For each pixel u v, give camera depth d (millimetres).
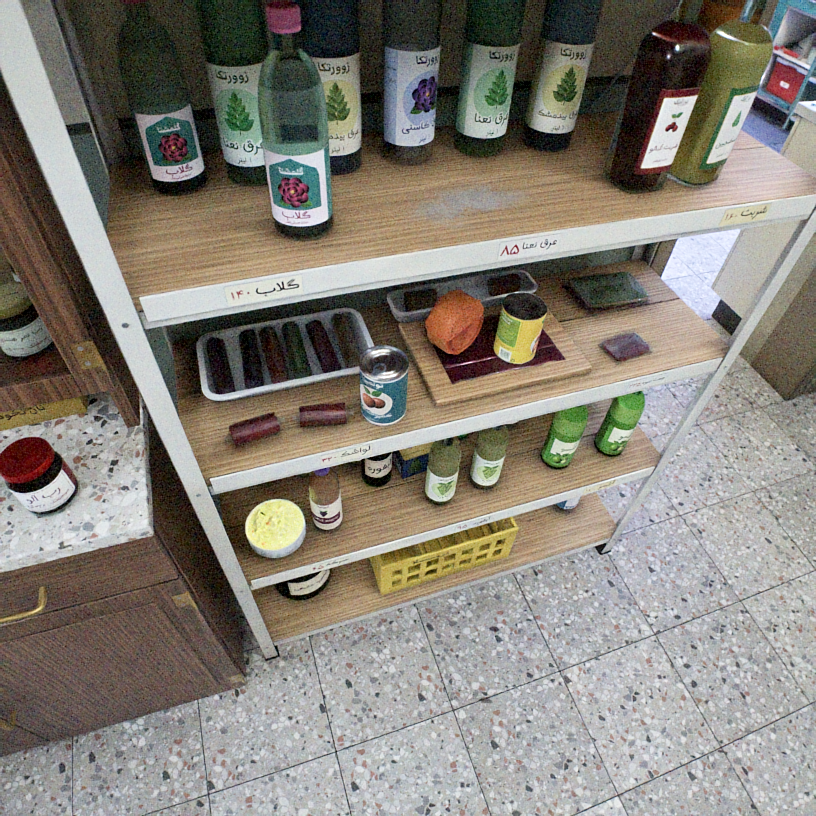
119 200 719
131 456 821
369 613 1451
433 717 1388
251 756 1311
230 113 677
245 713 1372
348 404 957
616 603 1595
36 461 699
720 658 1501
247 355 973
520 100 924
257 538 1117
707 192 797
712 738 1369
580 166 829
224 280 616
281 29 517
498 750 1341
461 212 727
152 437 925
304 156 592
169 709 1368
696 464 1931
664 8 881
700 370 1078
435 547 1554
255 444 894
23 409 825
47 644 908
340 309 1072
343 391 975
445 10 787
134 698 1187
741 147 909
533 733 1369
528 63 882
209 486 864
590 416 1441
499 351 1011
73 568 783
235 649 1287
